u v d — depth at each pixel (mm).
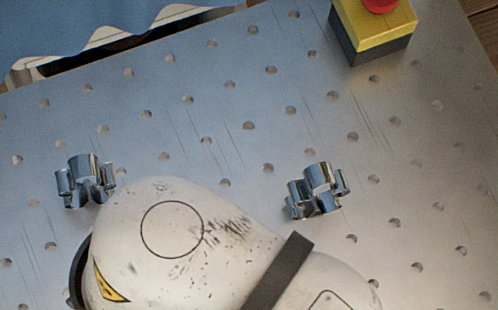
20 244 1054
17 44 1088
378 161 1080
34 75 1624
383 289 1038
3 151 1085
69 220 1061
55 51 1108
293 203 1013
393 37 1081
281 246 509
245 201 1067
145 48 1121
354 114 1096
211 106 1100
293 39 1123
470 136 1088
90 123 1094
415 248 1051
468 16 2037
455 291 1038
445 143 1086
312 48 1120
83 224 1060
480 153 1082
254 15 1132
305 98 1102
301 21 1130
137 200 512
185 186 517
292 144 1086
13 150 1085
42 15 1039
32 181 1074
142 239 503
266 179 1075
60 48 1101
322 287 502
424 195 1068
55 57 1469
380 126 1092
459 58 1115
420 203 1066
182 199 510
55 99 1103
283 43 1122
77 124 1094
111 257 512
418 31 1125
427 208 1064
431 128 1091
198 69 1113
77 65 1821
